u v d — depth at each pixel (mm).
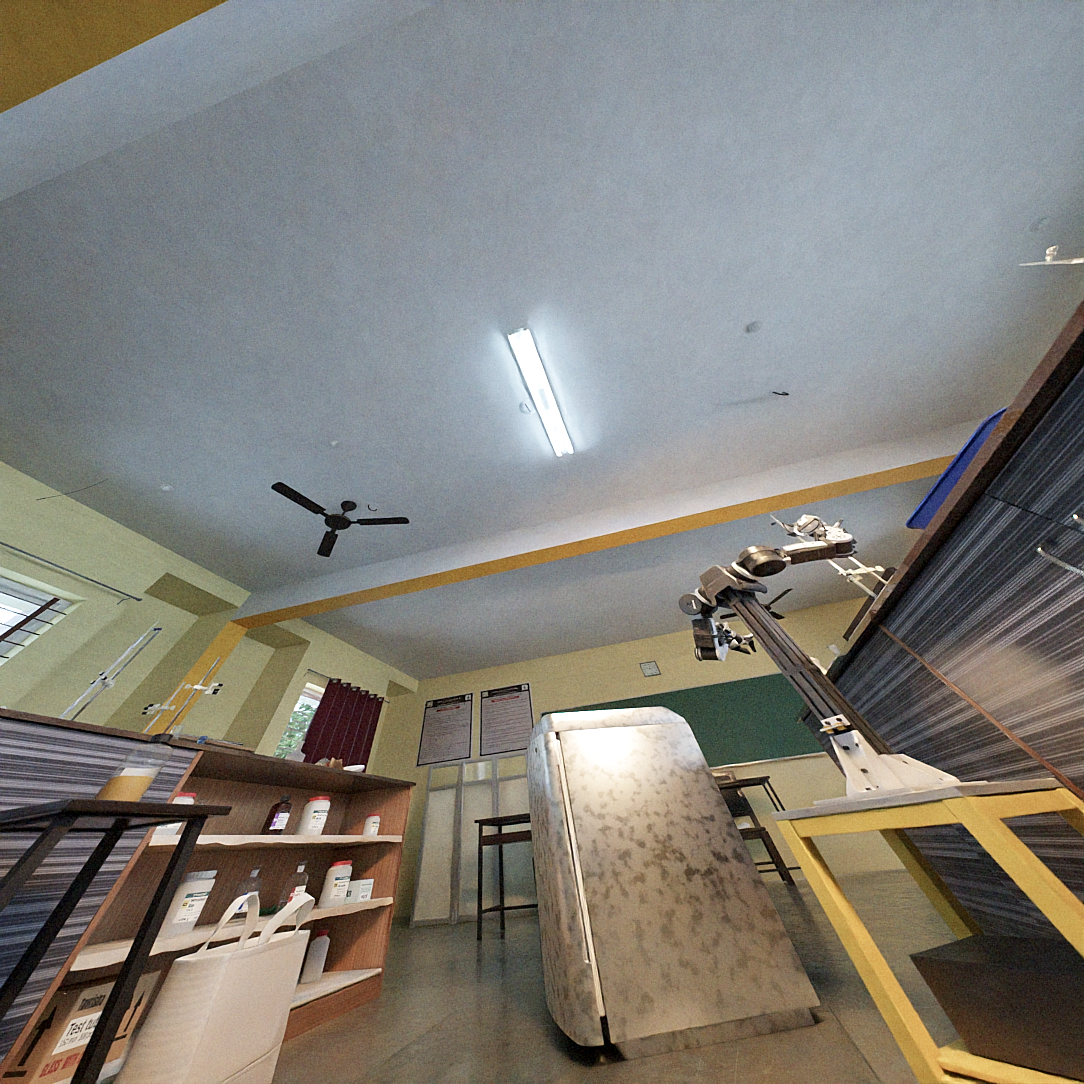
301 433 2895
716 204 2061
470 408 2858
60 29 1235
